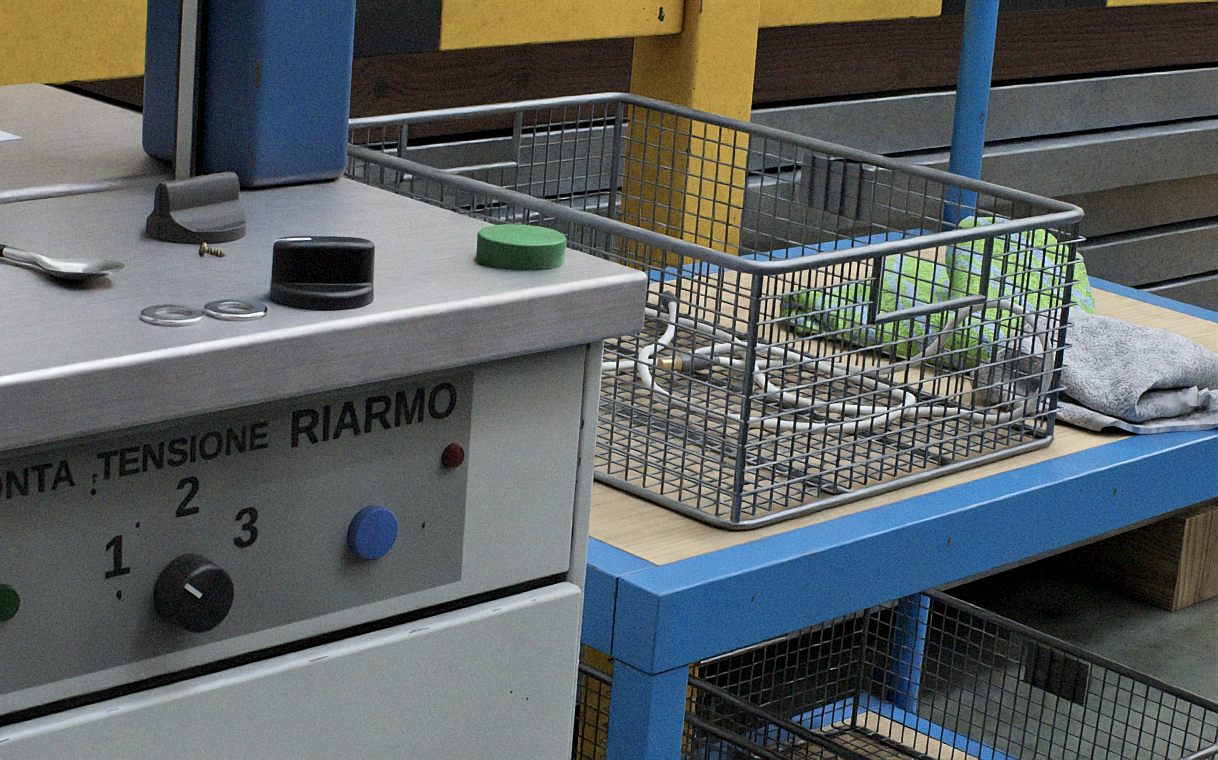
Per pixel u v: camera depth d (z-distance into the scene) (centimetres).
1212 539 307.0
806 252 201.5
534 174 213.9
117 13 161.3
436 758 117.2
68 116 142.8
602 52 215.5
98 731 103.2
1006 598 305.9
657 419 153.6
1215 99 282.4
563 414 118.7
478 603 127.1
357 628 115.0
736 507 137.5
